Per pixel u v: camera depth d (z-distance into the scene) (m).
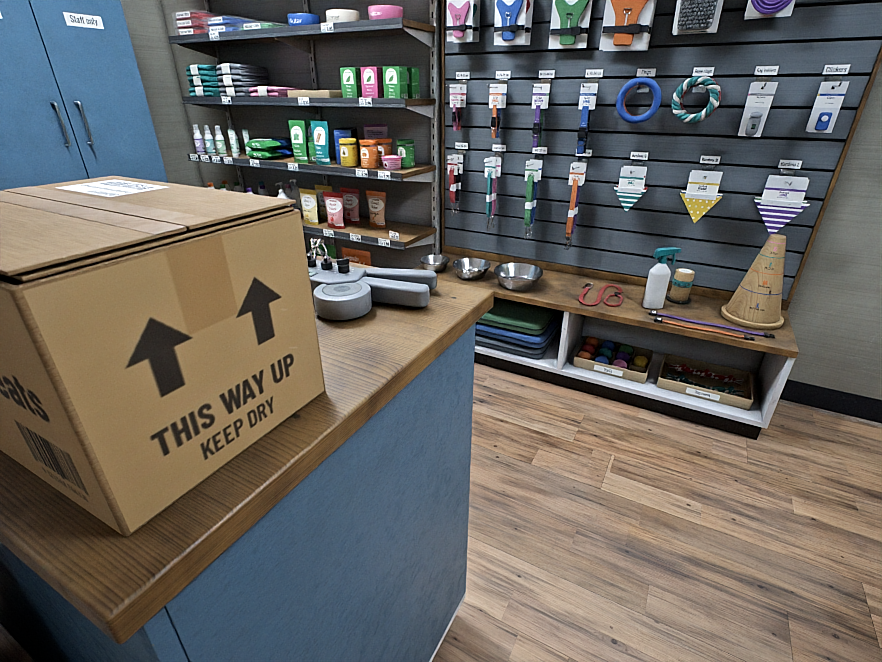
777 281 1.681
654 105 1.725
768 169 1.719
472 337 0.808
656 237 1.997
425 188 2.427
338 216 2.415
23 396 0.329
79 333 0.292
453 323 0.682
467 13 1.903
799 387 1.992
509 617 1.190
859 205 1.662
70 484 0.364
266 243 0.406
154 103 2.928
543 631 1.159
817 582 1.277
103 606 0.305
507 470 1.653
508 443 1.781
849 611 1.205
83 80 2.203
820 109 1.519
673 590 1.255
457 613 1.199
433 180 2.362
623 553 1.356
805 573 1.301
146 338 0.330
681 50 1.700
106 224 0.348
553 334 2.273
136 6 2.726
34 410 0.330
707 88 1.621
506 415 1.936
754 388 1.937
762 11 1.479
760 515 1.479
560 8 1.783
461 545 1.027
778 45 1.571
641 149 1.890
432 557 0.877
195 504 0.381
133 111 2.420
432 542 0.858
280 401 0.465
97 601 0.308
